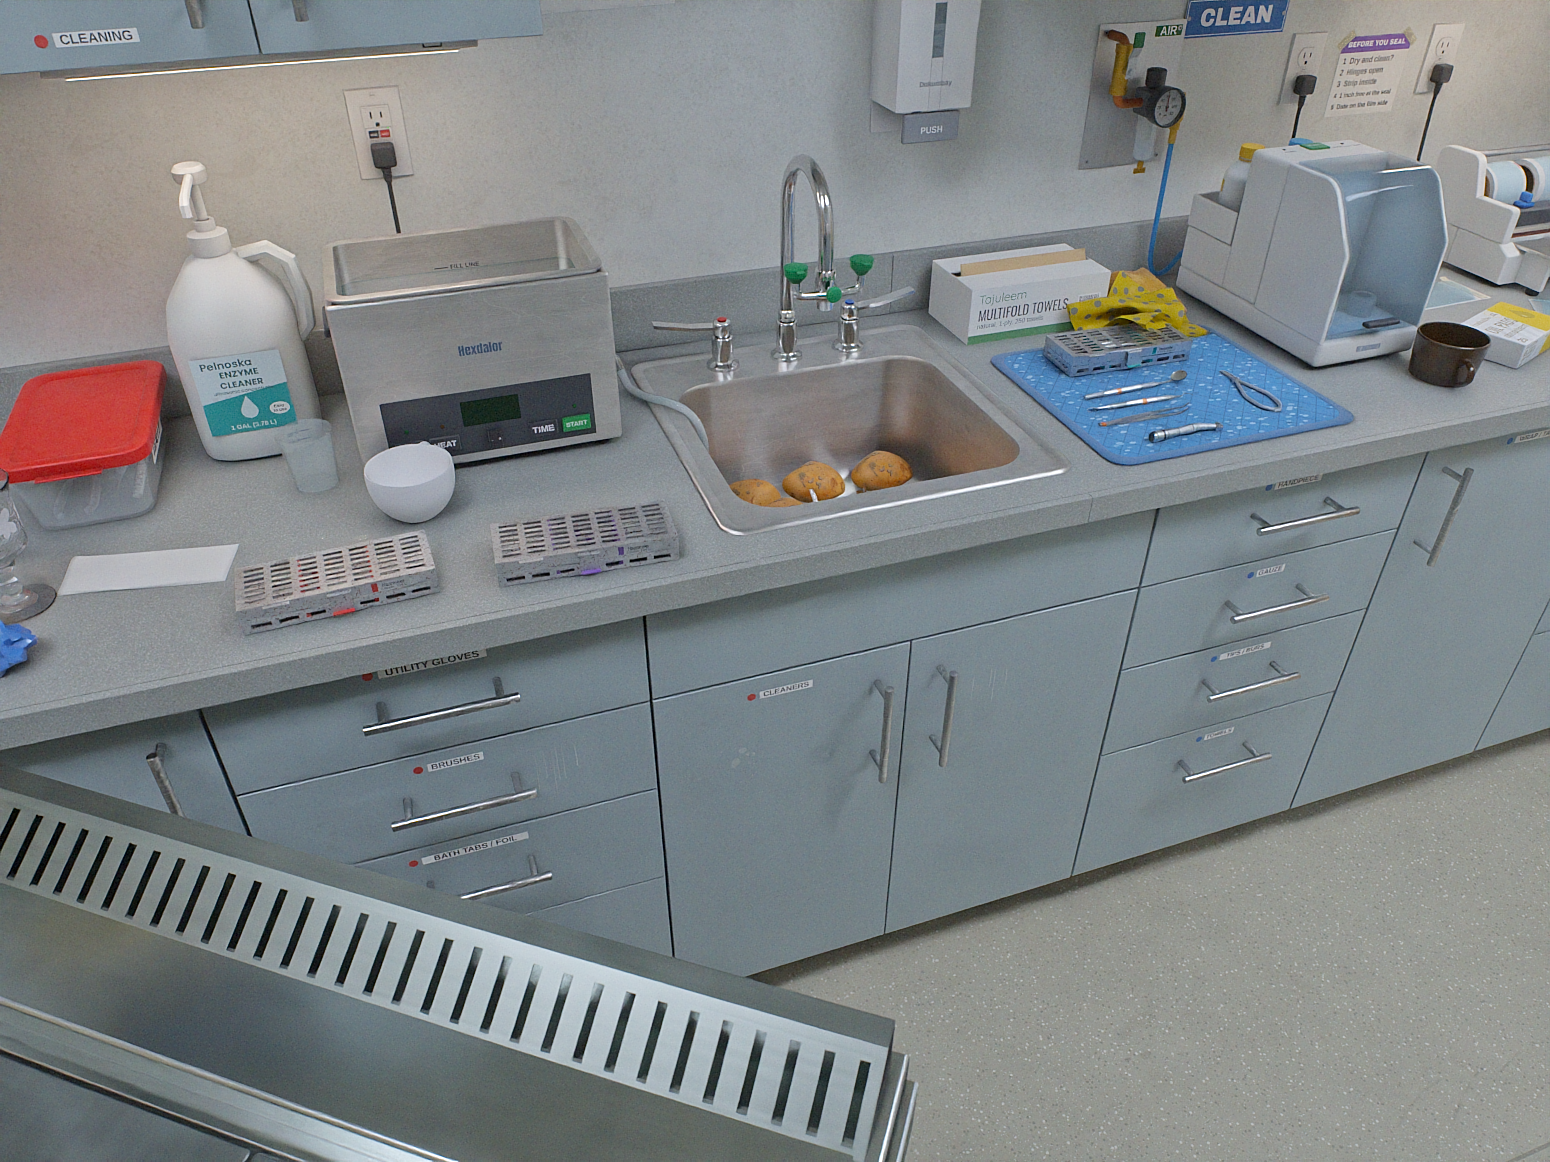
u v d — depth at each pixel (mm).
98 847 854
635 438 1515
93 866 906
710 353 1725
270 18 1075
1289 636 1743
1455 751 2135
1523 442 1670
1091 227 1914
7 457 1282
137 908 830
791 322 1681
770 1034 722
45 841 864
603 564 1257
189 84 1369
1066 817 1814
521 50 1473
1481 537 1770
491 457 1446
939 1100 1702
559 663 1293
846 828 1639
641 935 1619
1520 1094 1703
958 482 1417
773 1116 708
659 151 1607
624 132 1576
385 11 1104
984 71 1702
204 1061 738
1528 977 1870
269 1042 749
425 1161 691
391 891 805
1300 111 1906
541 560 1227
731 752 1470
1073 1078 1730
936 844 1736
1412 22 1907
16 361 1476
